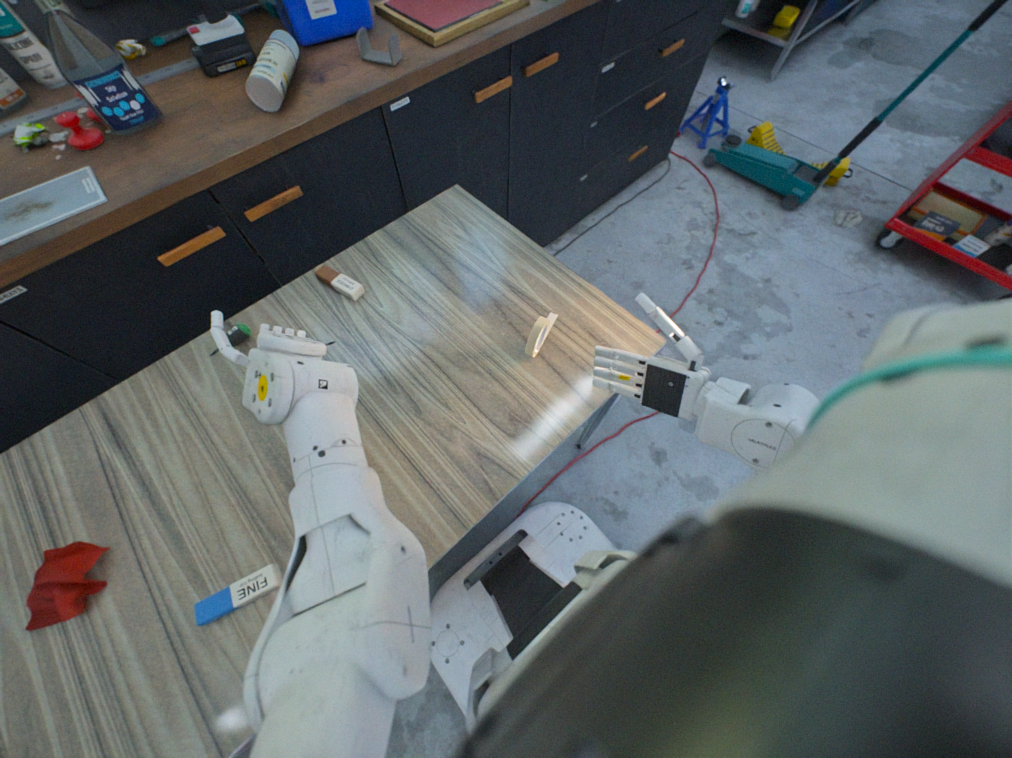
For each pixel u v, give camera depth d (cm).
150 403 74.1
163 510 65.1
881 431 9.5
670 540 11.6
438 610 89.4
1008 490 7.1
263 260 95.4
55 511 65.2
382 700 27.1
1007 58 269.6
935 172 175.6
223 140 77.1
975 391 8.9
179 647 56.3
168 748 51.2
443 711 110.7
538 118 128.2
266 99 79.6
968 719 5.0
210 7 80.7
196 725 52.2
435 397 74.0
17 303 68.7
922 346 11.4
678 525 11.2
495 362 77.4
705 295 177.6
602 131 158.9
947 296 175.9
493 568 85.1
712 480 139.5
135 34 95.7
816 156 222.4
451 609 89.4
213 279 89.8
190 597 59.2
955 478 7.6
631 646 8.4
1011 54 272.0
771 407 43.1
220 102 83.3
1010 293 176.3
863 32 288.3
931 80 257.6
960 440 8.2
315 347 48.9
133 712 52.9
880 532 7.2
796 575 7.3
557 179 159.6
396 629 28.9
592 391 74.2
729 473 140.6
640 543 130.3
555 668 10.3
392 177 104.7
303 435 39.6
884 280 180.5
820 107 244.6
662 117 185.9
